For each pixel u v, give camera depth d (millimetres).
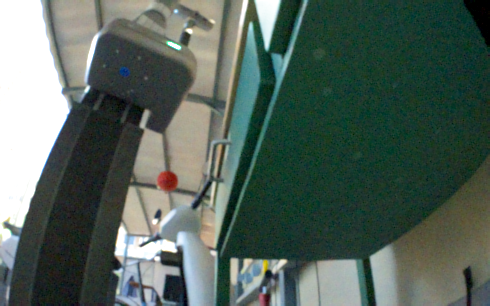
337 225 496
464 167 313
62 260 415
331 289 1149
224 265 662
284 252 630
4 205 2879
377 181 361
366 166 331
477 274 342
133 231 5739
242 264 3459
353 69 209
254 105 276
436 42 157
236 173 383
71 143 526
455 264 448
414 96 220
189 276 1048
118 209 536
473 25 99
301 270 1554
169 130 3014
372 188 378
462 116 223
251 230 514
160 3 725
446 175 337
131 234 5644
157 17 725
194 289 1011
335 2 157
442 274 494
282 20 192
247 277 3169
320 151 310
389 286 736
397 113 245
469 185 428
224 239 605
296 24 186
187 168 3611
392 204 423
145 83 620
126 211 4890
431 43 160
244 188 388
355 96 235
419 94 217
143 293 1881
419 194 392
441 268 504
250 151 341
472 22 96
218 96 2506
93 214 496
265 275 730
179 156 3415
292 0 176
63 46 1942
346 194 394
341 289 1058
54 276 392
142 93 647
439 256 523
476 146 262
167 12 744
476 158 287
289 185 376
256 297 2606
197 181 3810
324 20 173
